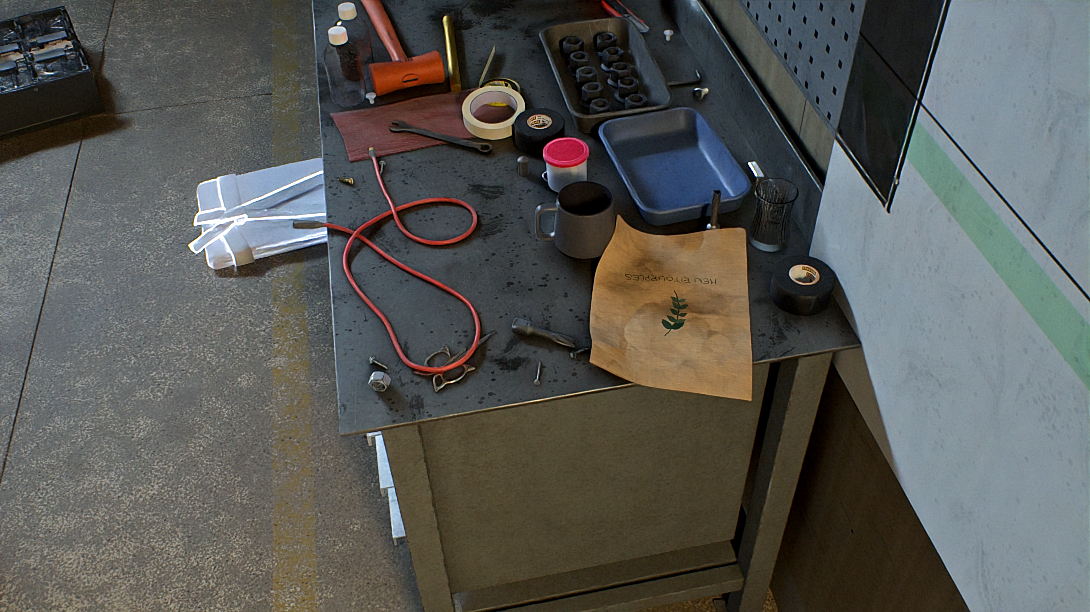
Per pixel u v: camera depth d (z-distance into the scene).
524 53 1.803
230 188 2.847
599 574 1.781
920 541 1.279
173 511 2.126
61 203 2.910
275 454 2.228
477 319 1.308
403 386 1.236
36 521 2.118
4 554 2.062
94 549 2.064
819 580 1.670
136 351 2.470
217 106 3.259
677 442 1.503
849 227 1.248
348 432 1.187
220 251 2.663
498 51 1.811
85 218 2.856
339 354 1.279
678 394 1.419
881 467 1.359
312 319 2.534
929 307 1.082
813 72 1.280
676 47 1.804
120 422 2.307
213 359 2.443
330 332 2.499
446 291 1.358
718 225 1.403
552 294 1.348
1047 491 0.921
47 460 2.234
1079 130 0.799
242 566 2.026
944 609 1.243
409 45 1.835
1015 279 0.917
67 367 2.438
